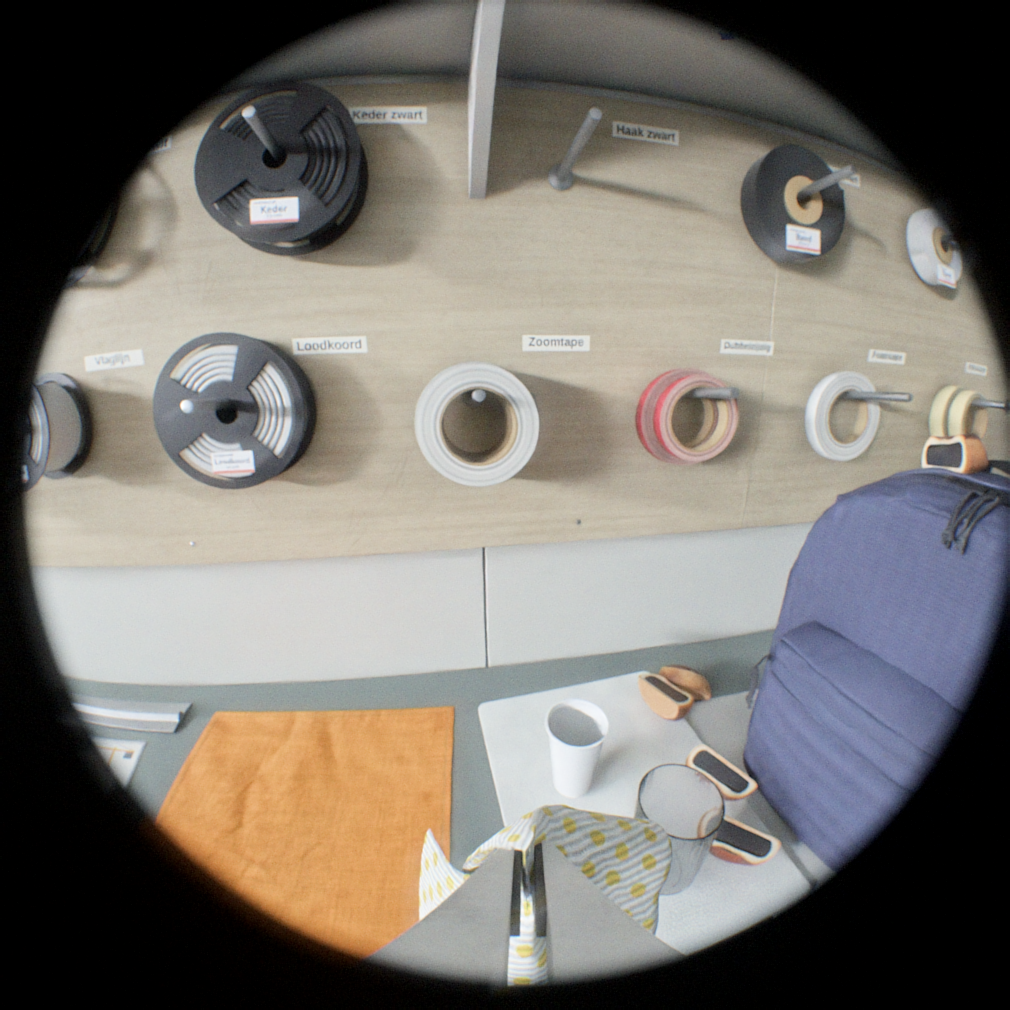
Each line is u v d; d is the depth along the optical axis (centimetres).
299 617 61.4
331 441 52.3
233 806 43.3
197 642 60.1
